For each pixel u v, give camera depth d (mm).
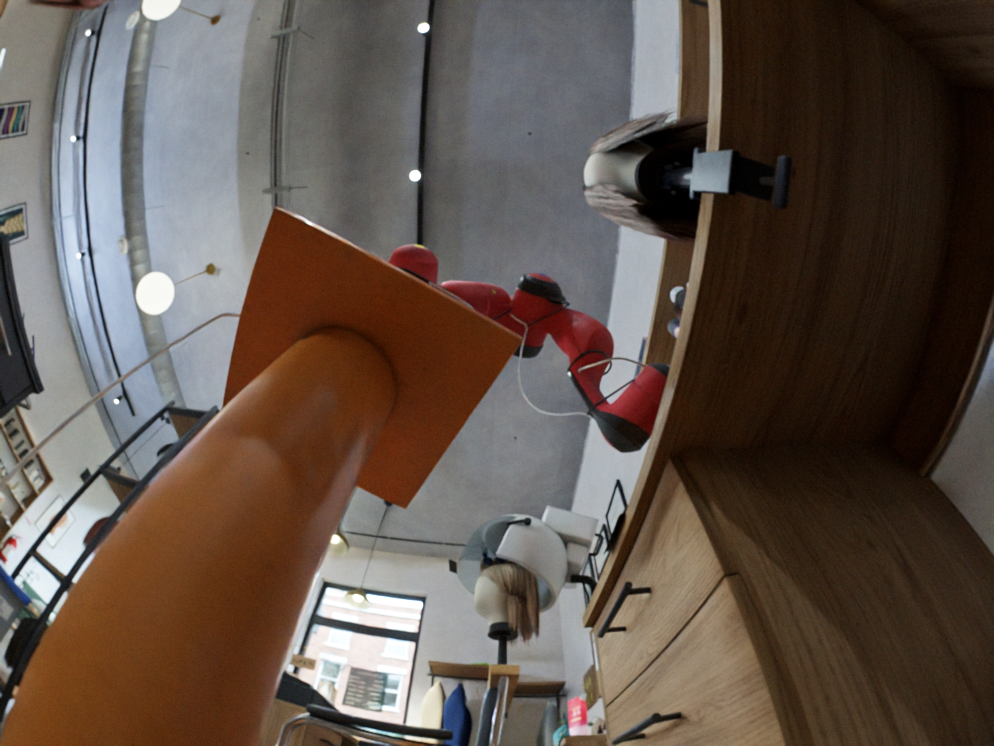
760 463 446
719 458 458
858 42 204
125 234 1941
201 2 1430
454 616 3455
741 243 354
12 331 377
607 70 1983
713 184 311
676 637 372
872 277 354
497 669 730
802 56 239
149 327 2341
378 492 569
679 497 434
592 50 1917
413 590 3699
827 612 231
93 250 2413
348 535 4024
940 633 148
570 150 2269
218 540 174
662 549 458
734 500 386
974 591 162
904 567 245
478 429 3282
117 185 2145
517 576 1137
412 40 1890
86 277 2542
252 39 1739
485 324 443
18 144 1161
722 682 251
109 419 3417
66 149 1791
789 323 392
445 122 2189
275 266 409
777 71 256
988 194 195
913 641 161
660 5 1306
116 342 2921
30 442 2090
